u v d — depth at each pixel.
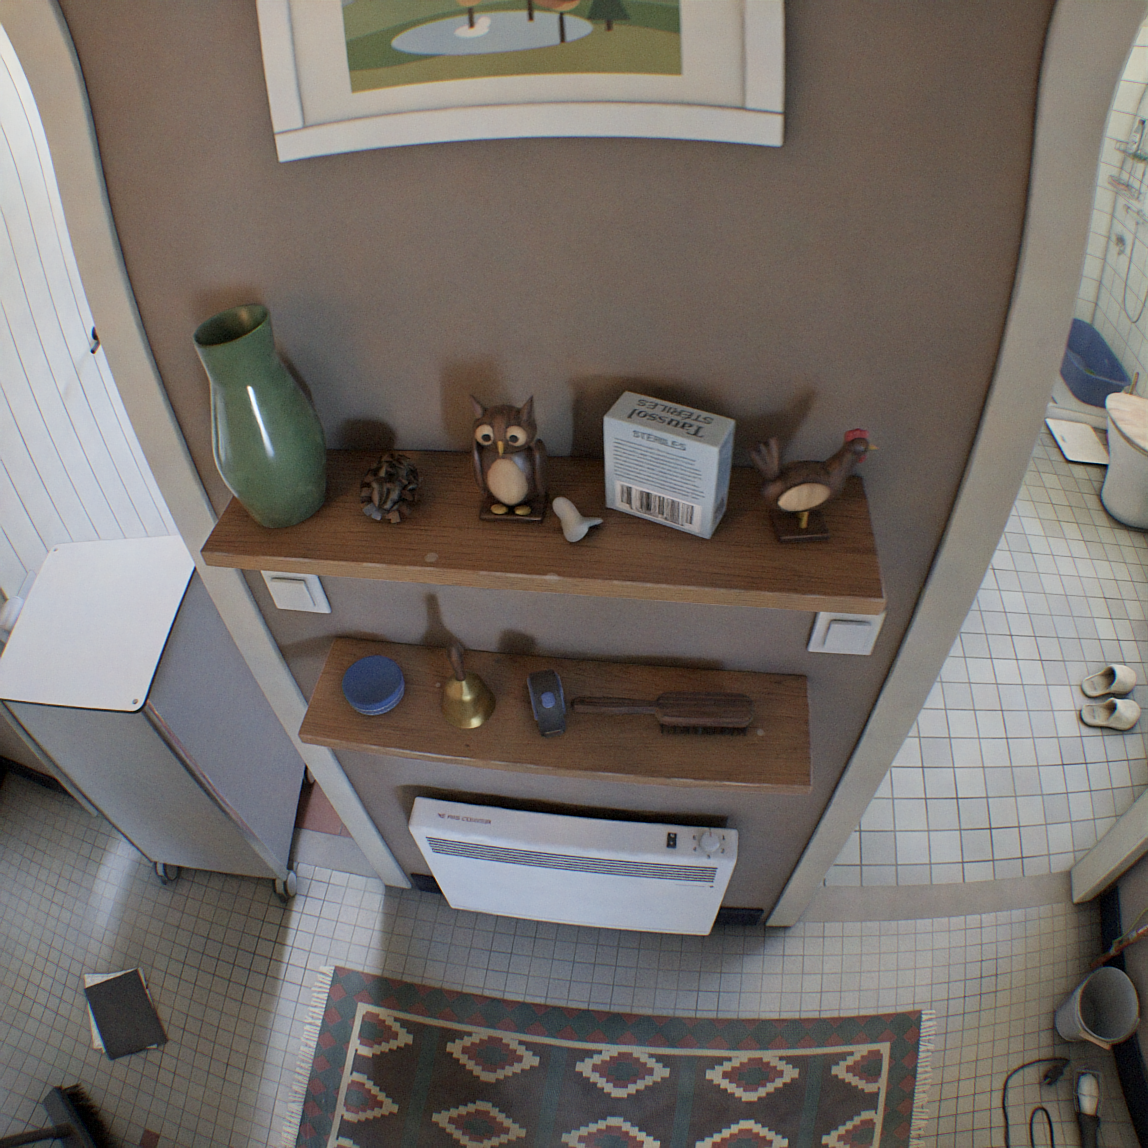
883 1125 1.287
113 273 0.677
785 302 0.645
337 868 1.881
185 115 0.554
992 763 1.968
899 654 0.944
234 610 1.074
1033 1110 1.222
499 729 0.981
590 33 0.479
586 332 0.699
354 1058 1.511
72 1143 1.166
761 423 0.742
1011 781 1.918
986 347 0.632
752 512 0.735
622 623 0.987
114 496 2.047
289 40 0.485
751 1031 1.534
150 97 0.534
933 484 0.758
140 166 0.593
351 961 1.701
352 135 0.555
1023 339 0.604
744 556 0.696
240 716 1.625
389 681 1.008
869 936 1.672
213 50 0.502
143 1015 1.516
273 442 0.674
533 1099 1.446
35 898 1.725
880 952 1.637
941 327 0.629
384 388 0.774
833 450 0.751
